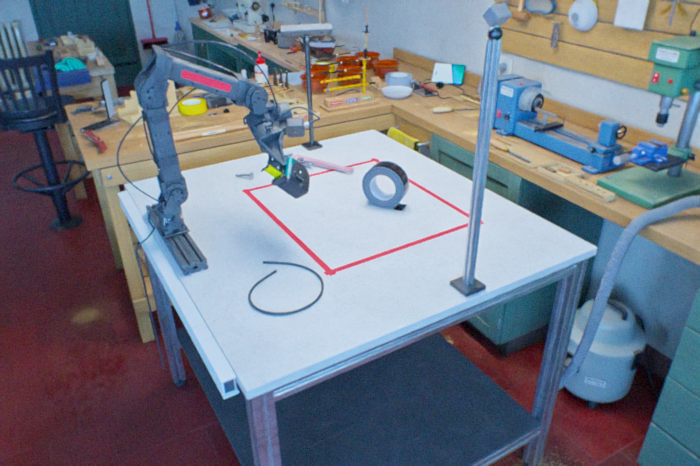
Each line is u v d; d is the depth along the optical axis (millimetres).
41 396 2188
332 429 1736
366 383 1901
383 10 3280
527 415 1772
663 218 1570
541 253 1432
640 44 1931
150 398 2171
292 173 1363
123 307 2672
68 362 2351
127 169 2075
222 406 1822
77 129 2280
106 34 5756
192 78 1332
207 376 1940
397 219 1598
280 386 1091
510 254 1430
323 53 3452
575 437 1984
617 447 1945
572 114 2255
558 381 1682
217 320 1217
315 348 1135
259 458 1150
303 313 1234
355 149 2065
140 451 1959
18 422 2078
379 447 1675
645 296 2191
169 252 1461
